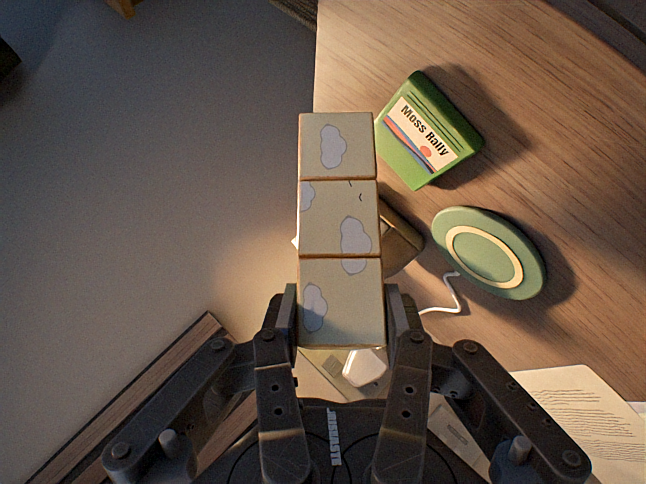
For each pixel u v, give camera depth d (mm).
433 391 131
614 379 270
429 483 84
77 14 752
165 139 632
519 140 195
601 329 245
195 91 673
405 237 337
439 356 131
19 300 519
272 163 621
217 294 537
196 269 549
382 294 160
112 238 562
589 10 135
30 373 482
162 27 736
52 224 566
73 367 489
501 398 106
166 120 647
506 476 90
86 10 757
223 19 748
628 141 148
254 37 729
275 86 683
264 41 726
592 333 256
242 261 557
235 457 93
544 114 173
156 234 567
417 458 82
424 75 213
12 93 665
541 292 272
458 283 362
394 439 88
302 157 182
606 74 137
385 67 232
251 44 722
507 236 246
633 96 134
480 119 206
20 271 536
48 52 707
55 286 530
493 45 167
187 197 592
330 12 231
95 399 476
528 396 105
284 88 682
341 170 179
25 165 605
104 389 482
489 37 166
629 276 196
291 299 162
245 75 691
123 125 640
